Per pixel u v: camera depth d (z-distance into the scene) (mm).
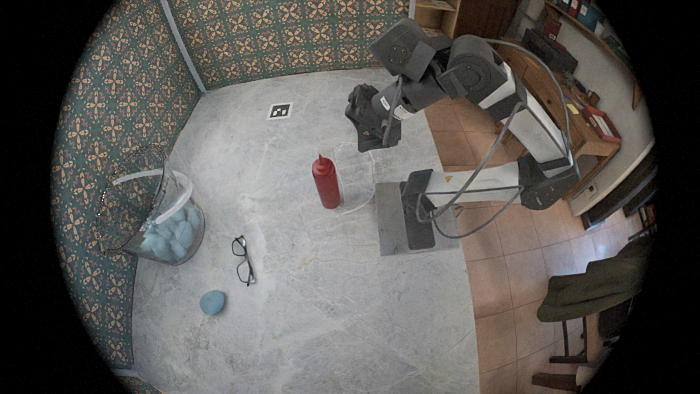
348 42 891
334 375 421
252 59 911
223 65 908
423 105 299
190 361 407
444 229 588
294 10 742
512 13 1539
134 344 391
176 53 737
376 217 627
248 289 530
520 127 254
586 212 1264
